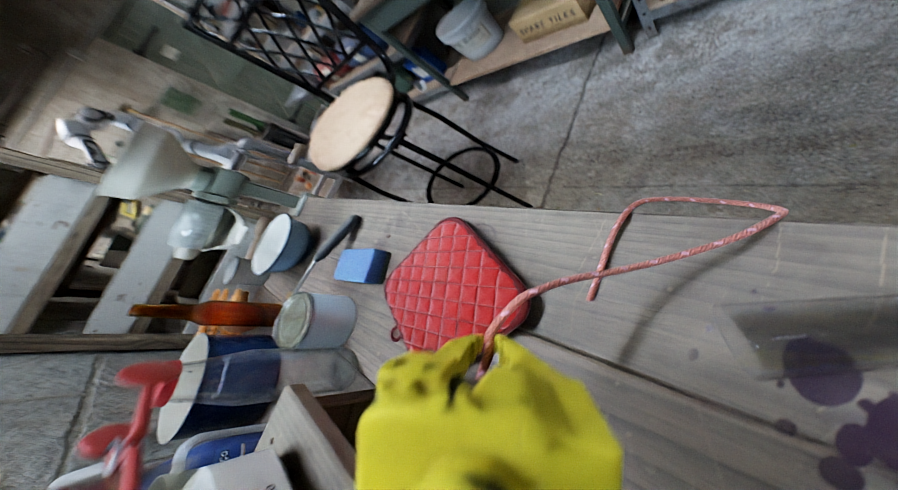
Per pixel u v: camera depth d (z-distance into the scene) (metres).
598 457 0.074
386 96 0.858
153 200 3.329
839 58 0.843
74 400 0.618
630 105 1.204
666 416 0.201
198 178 0.666
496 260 0.308
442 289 0.349
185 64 3.351
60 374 0.686
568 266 0.284
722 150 0.940
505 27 1.690
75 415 0.581
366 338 0.435
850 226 0.181
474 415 0.076
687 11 1.202
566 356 0.255
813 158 0.799
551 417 0.080
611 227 0.272
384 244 0.499
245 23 0.922
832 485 0.152
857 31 0.841
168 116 3.308
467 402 0.076
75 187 0.748
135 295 0.847
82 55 2.847
